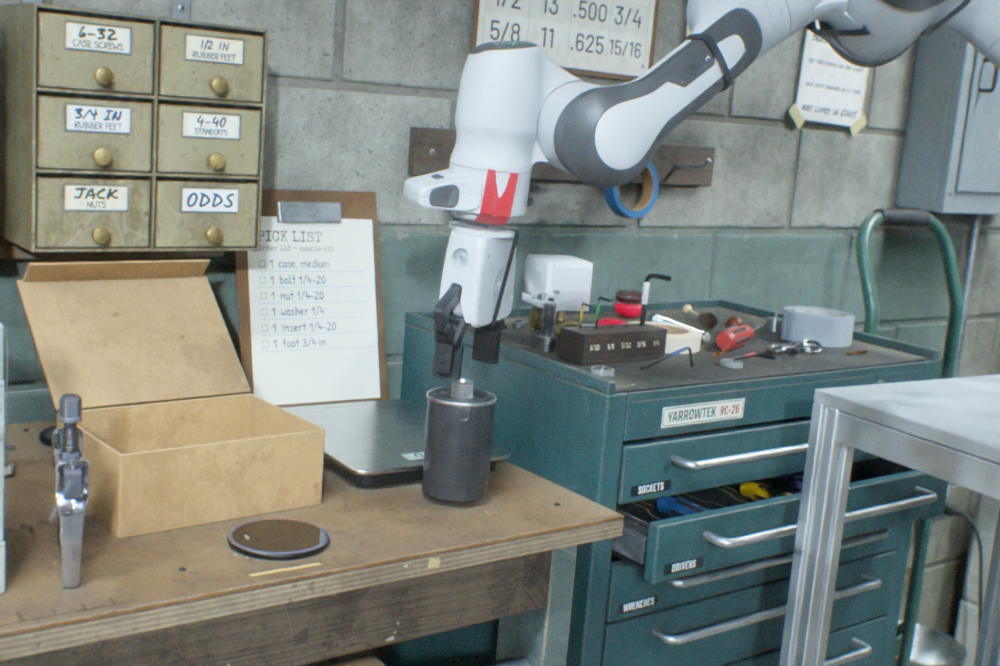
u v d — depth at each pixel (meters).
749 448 1.626
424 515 1.320
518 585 1.354
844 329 1.877
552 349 1.654
